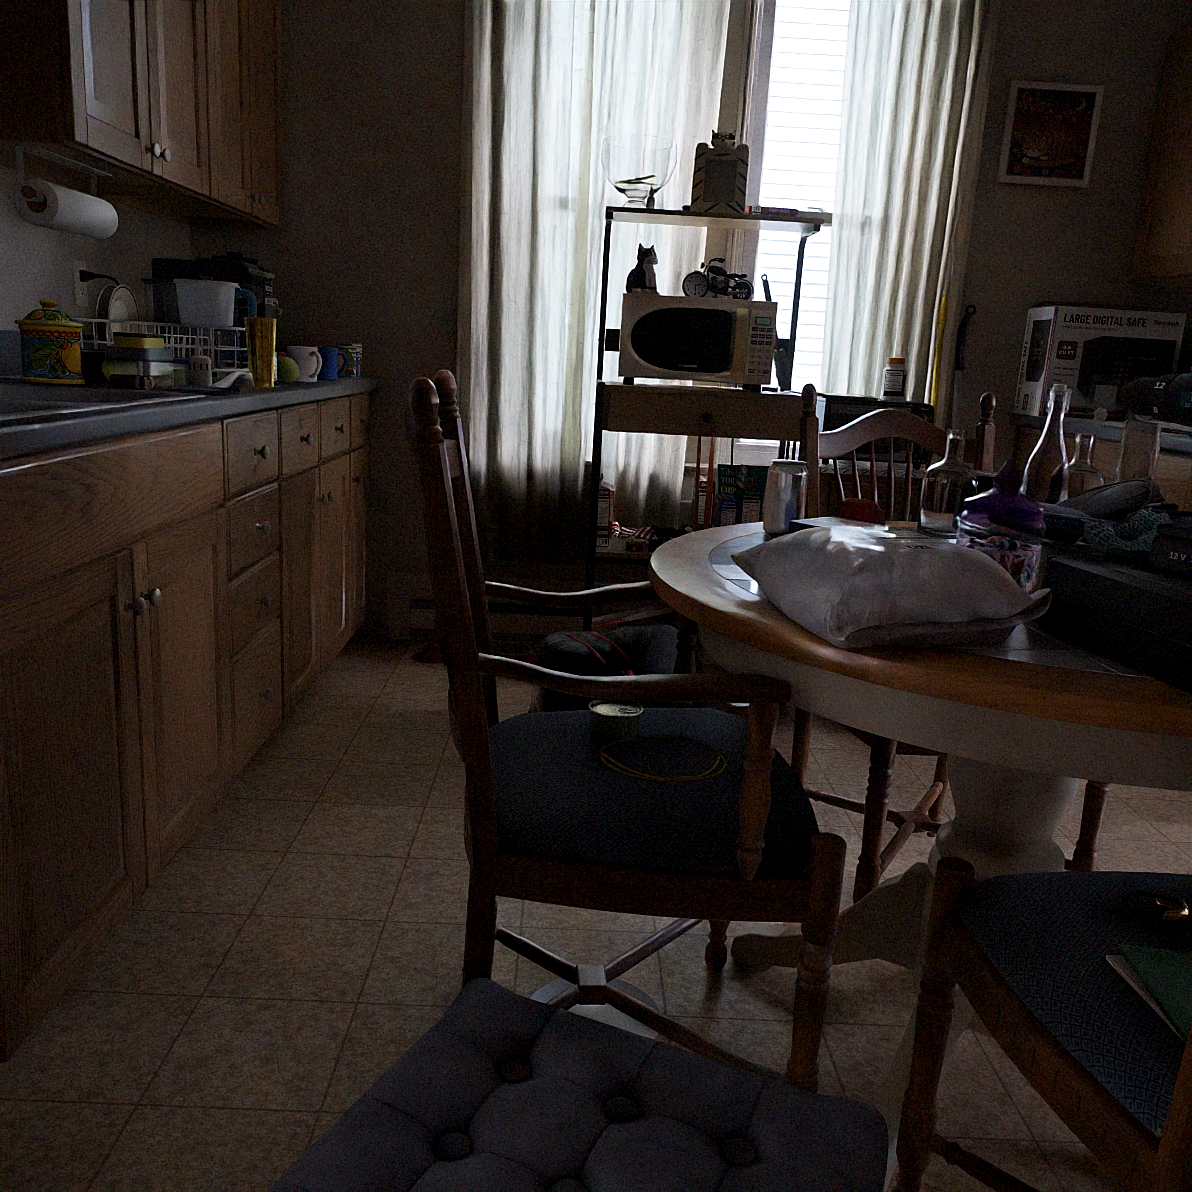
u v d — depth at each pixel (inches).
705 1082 34.92
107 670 62.35
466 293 137.16
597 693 46.93
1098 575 42.38
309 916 75.91
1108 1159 34.88
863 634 41.00
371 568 146.74
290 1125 55.70
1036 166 134.82
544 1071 35.71
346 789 97.69
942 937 47.23
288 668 102.95
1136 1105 33.93
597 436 121.02
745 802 47.56
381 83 132.29
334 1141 31.58
